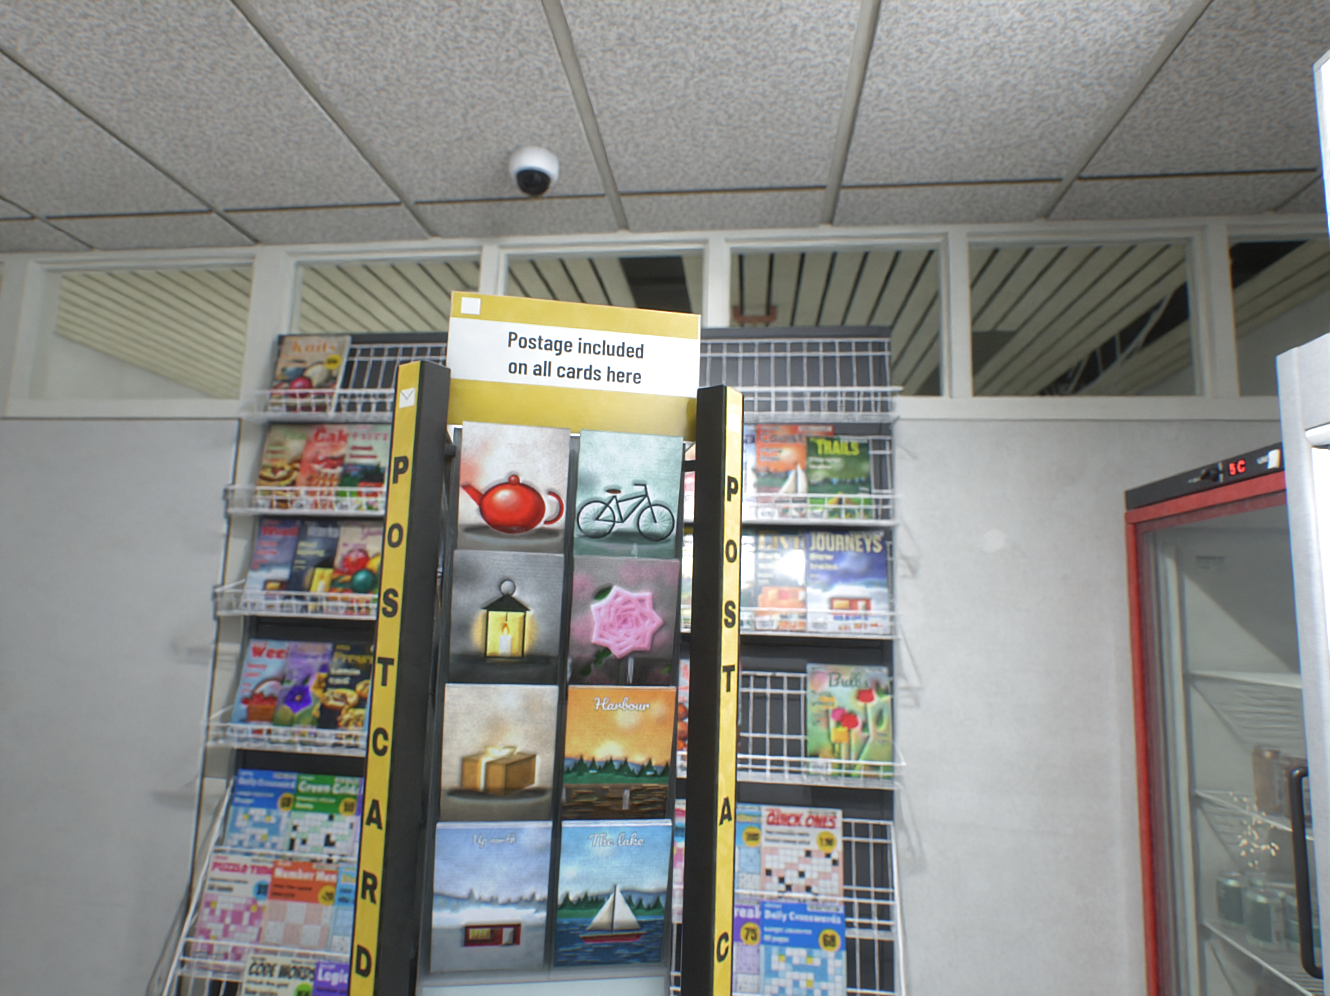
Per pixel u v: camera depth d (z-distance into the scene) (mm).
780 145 1821
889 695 1940
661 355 821
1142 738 1808
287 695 2116
